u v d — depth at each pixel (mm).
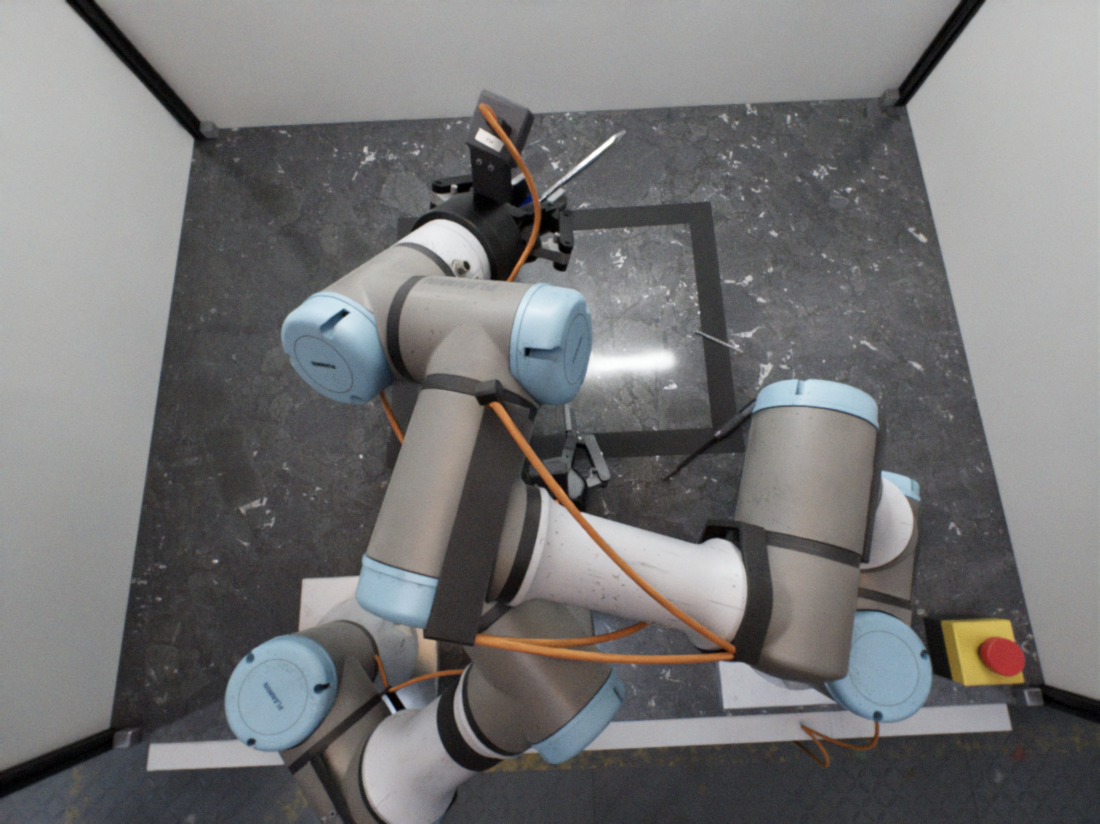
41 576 561
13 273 547
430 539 231
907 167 806
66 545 591
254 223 796
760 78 792
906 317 748
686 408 720
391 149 825
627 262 773
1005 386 670
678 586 270
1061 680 612
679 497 692
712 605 275
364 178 813
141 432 702
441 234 341
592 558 259
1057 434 602
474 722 359
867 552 312
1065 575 600
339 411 725
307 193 807
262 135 833
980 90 687
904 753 1377
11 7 558
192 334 754
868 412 311
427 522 232
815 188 799
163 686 644
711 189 801
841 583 286
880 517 392
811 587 282
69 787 1381
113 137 680
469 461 240
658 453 705
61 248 601
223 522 691
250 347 749
